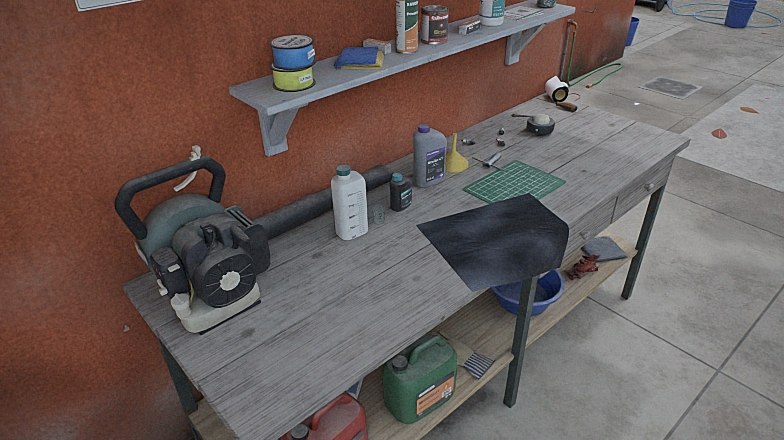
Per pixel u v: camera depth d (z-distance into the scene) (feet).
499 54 7.235
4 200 3.992
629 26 18.432
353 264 5.063
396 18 5.322
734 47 18.561
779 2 23.335
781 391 7.118
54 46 3.800
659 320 8.202
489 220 5.594
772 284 8.804
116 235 4.687
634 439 6.595
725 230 10.026
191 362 4.141
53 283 4.493
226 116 4.918
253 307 4.619
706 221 10.270
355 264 5.063
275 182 5.607
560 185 6.119
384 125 6.333
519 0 7.043
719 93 15.307
